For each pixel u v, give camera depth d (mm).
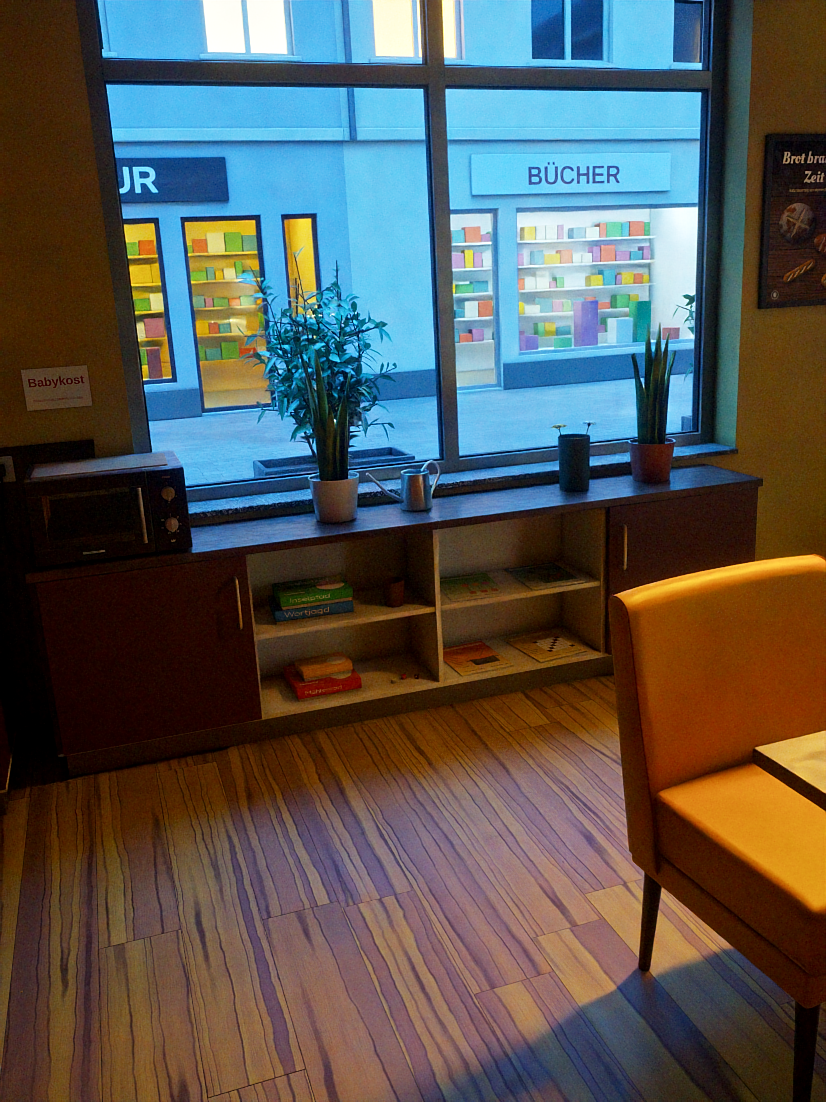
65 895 2486
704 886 1824
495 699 3519
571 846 2585
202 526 3298
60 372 3065
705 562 3600
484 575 3643
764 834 1780
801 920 1589
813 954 1583
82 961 2233
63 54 2859
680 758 1977
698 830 1822
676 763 1972
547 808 2777
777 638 2077
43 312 3011
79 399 3103
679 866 1891
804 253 3825
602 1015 1988
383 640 3651
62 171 2933
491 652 3636
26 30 2815
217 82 3174
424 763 3075
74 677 2943
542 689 3585
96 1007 2085
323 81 3263
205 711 3106
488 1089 1820
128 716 3027
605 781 2909
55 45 2847
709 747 2014
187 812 2856
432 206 3503
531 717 3359
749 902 1704
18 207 2919
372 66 3302
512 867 2506
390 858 2574
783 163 3698
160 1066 1915
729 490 3554
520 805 2800
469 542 3668
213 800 2917
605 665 3674
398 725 3351
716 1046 1893
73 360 3073
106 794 2985
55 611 2876
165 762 3171
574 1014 1994
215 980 2148
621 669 1940
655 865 1950
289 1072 1884
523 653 3626
